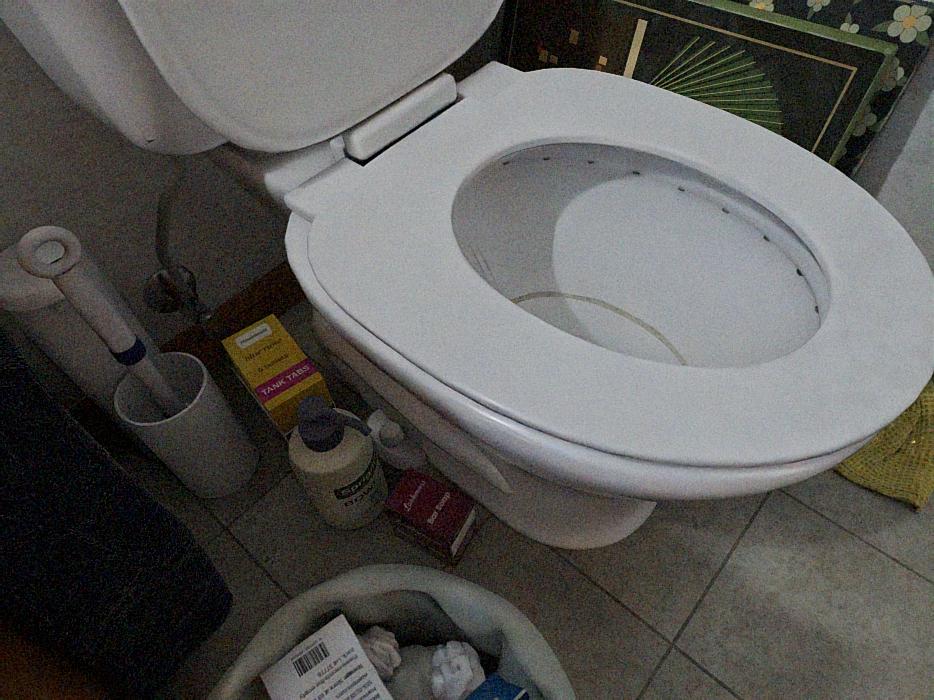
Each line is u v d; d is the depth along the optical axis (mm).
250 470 765
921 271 414
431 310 416
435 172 508
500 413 371
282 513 742
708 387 367
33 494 489
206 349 859
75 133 609
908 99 670
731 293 566
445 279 433
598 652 633
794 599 654
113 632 531
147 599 549
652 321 636
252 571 702
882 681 606
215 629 603
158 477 781
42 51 461
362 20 476
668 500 400
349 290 431
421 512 643
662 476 362
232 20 405
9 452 484
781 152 499
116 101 450
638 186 593
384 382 623
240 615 674
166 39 378
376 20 486
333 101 489
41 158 598
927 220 732
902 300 400
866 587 658
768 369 373
